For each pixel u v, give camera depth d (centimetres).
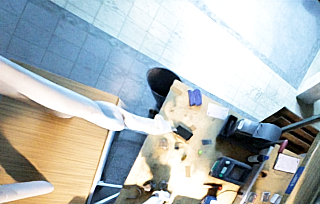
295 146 140.4
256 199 116.1
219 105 78.4
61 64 108.2
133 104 131.0
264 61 167.7
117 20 113.6
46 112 53.1
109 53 116.6
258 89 173.6
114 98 59.5
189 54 137.7
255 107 178.1
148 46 124.7
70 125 56.5
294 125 74.4
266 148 85.3
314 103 212.9
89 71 114.8
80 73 113.2
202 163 83.1
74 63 110.6
